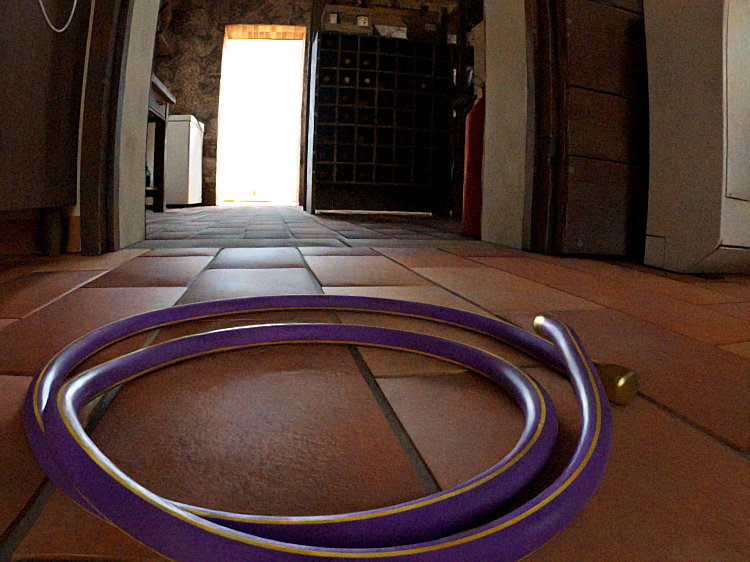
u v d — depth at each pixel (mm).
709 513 143
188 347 301
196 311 400
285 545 114
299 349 344
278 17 4737
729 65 654
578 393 229
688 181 772
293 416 236
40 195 695
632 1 890
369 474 186
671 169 815
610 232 984
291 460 194
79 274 624
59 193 780
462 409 251
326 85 2682
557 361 300
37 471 156
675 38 745
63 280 574
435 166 2916
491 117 1237
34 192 670
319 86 2675
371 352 344
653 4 784
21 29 560
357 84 2723
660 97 817
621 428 222
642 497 160
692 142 750
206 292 529
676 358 329
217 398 252
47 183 720
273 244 1063
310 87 2969
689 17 702
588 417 201
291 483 177
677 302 550
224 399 251
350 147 2917
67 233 879
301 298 452
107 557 121
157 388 258
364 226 1803
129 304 453
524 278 697
